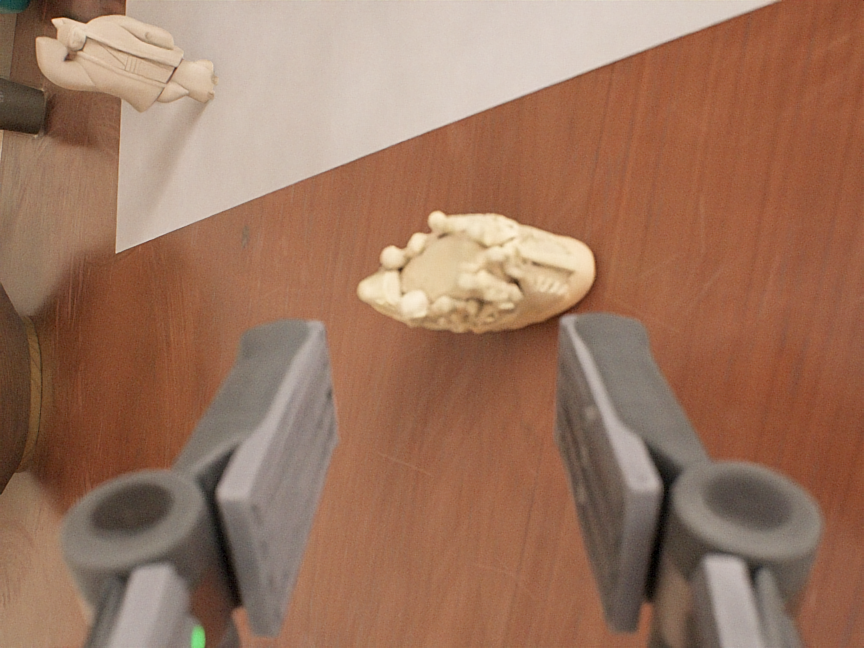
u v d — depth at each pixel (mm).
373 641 208
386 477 206
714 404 135
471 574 180
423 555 193
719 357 135
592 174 158
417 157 202
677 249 142
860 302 117
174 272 326
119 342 376
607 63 156
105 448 385
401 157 208
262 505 79
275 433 87
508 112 177
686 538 70
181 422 313
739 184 133
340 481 223
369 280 160
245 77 282
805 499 71
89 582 68
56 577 446
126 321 369
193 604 73
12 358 453
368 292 159
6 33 635
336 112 233
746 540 66
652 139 147
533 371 168
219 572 78
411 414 199
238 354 107
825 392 120
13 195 583
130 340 364
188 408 308
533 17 172
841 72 120
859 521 116
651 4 148
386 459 207
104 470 385
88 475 405
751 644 57
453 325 153
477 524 179
